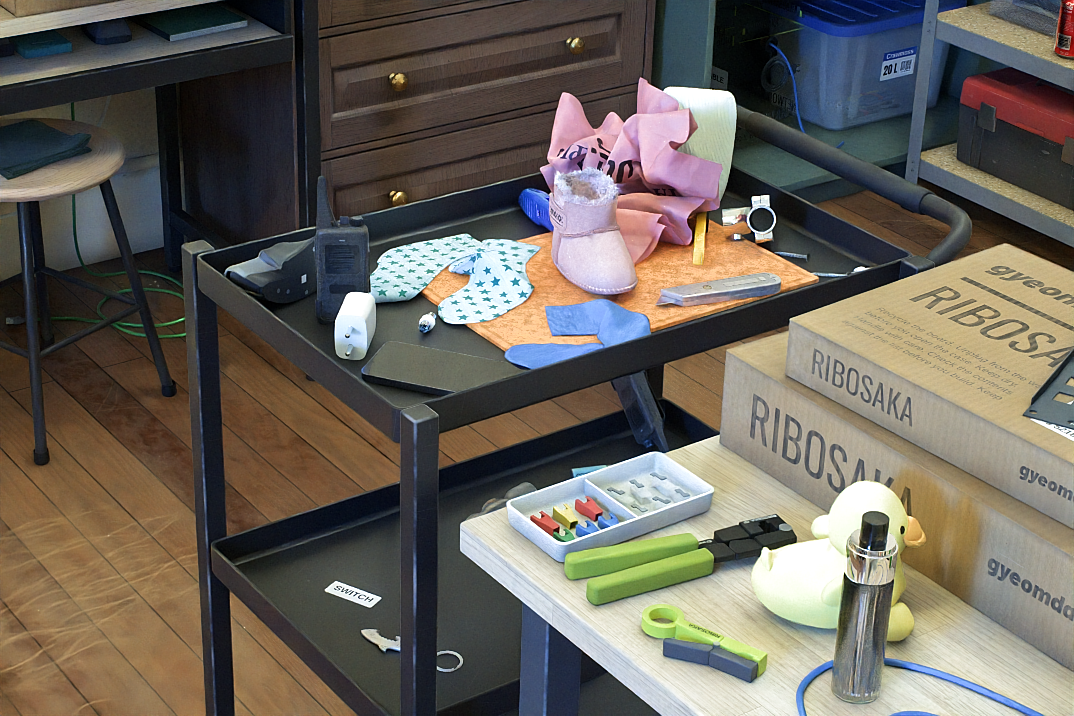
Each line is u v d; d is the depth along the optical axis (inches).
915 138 169.62
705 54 157.75
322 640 84.31
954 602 67.68
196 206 159.31
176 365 143.89
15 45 125.84
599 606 66.87
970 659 64.86
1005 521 65.21
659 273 84.68
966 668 64.42
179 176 154.23
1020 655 65.13
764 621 66.39
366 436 135.79
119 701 109.71
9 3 118.31
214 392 85.37
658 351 77.52
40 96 120.95
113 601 117.98
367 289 79.41
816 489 72.56
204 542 88.35
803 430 72.36
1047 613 64.65
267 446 134.24
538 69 154.08
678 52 160.36
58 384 140.91
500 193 89.94
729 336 79.48
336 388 74.62
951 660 64.78
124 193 157.63
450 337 79.32
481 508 93.81
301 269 81.28
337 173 146.71
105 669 112.19
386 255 85.66
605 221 82.38
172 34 128.56
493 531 70.72
